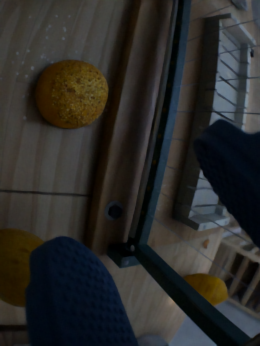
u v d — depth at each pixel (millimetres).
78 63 192
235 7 349
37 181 225
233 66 296
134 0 224
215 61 266
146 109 252
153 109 258
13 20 165
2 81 180
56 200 242
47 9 180
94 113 211
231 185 53
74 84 187
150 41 233
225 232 1996
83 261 72
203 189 309
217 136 53
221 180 60
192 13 258
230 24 253
